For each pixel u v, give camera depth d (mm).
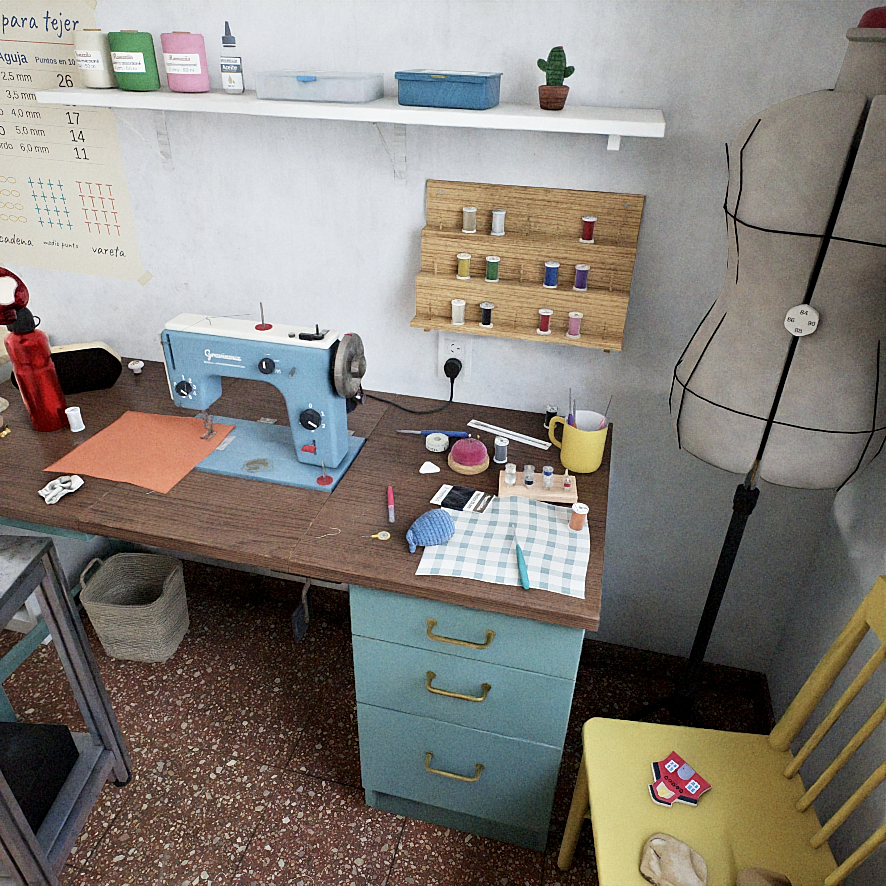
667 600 1702
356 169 1348
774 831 1032
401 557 1086
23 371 1313
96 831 1455
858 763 1178
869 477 1302
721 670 1759
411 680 1185
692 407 1131
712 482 1508
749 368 1046
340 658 1866
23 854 1170
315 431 1250
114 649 1819
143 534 1127
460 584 1037
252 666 1836
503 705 1161
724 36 1100
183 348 1226
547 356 1451
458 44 1196
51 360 1346
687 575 1650
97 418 1440
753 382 1047
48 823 1320
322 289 1498
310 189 1391
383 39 1221
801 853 1005
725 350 1070
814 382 1009
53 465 1283
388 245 1411
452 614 1080
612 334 1301
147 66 1211
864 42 863
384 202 1368
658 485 1544
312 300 1517
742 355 1050
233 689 1772
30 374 1317
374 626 1138
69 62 1377
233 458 1313
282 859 1415
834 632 1358
